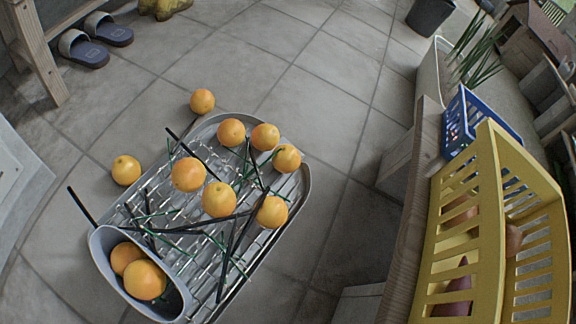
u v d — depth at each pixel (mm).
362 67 937
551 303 244
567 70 1143
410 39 1232
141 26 744
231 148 603
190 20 817
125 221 445
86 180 471
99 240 329
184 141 557
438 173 431
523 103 1515
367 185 673
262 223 466
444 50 1013
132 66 653
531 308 282
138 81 634
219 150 591
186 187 433
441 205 378
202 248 477
